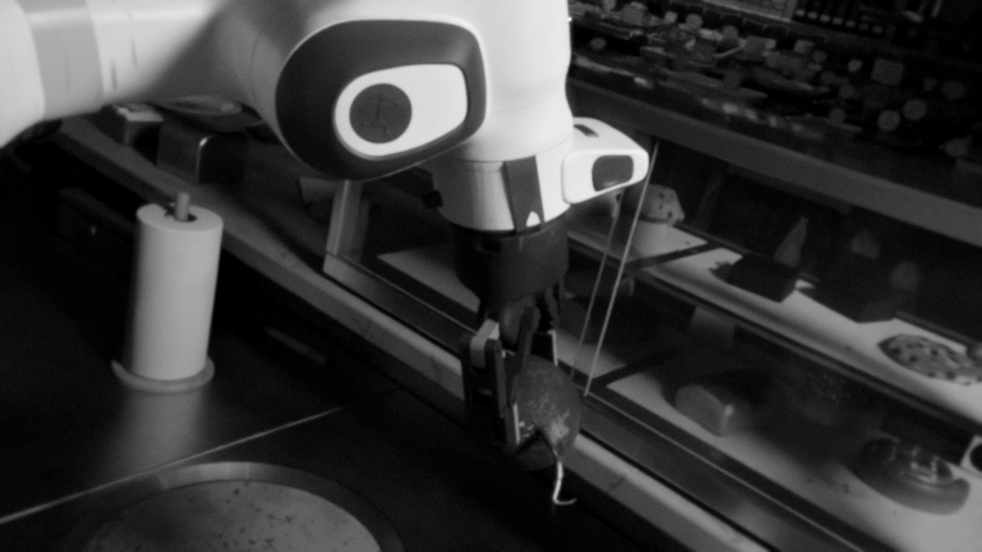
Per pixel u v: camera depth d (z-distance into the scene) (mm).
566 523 1200
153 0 542
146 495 1083
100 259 1623
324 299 1273
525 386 670
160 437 1196
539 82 528
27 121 513
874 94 5312
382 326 1207
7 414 1185
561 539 1168
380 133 490
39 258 1592
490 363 593
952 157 4749
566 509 1228
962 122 5032
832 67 5732
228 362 1397
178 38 552
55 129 1479
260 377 1376
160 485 1098
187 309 1269
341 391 1384
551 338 706
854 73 5658
